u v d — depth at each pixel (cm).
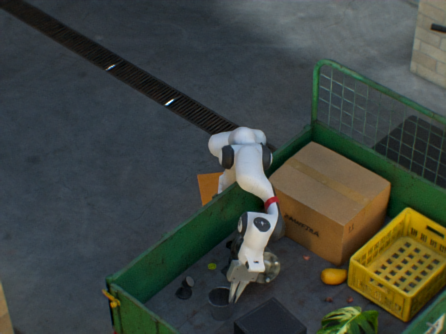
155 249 410.0
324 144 460.7
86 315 490.8
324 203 427.0
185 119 592.6
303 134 457.0
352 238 430.6
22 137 583.4
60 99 607.1
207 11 669.0
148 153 572.0
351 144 447.6
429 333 396.4
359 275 418.9
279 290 427.5
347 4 672.1
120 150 574.2
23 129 588.4
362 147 444.0
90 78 620.9
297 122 588.7
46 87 615.4
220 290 416.3
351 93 606.6
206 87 612.9
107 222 534.5
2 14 670.5
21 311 493.2
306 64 627.2
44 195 549.6
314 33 649.8
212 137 459.8
